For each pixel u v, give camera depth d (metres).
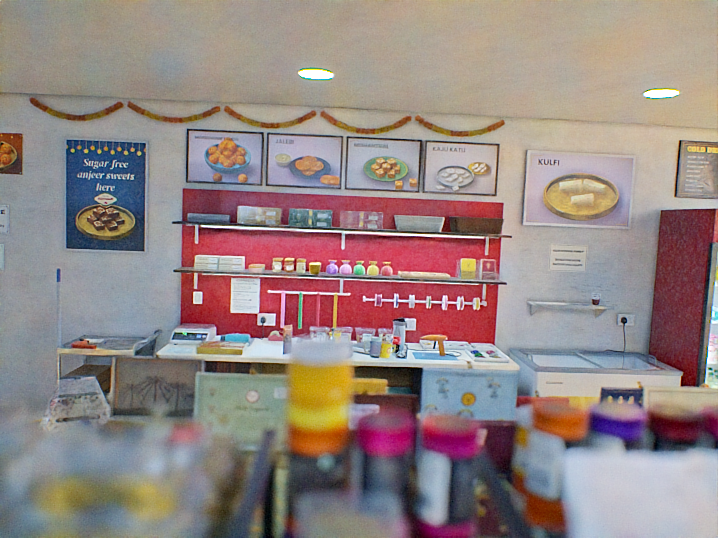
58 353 3.920
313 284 4.415
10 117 4.232
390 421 0.817
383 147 4.350
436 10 2.258
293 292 4.349
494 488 0.845
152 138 4.288
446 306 4.345
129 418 2.260
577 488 0.721
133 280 4.374
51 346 4.393
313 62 3.091
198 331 4.160
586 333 4.555
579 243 4.489
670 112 3.948
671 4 2.085
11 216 4.296
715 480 0.751
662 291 4.392
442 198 4.415
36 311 4.365
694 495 0.684
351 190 4.381
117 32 2.699
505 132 4.390
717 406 0.951
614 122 4.409
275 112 4.307
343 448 0.799
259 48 2.872
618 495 0.678
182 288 4.377
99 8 2.384
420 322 4.475
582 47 2.632
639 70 2.961
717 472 0.756
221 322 4.412
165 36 2.734
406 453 0.797
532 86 3.405
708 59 2.716
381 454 0.785
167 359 2.270
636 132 4.430
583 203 4.441
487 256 4.450
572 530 0.713
